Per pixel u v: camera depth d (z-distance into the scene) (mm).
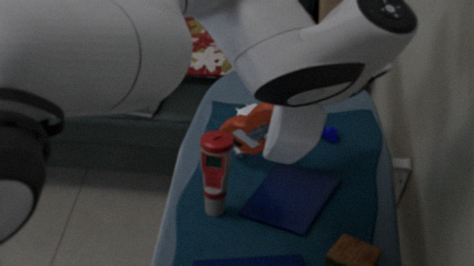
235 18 734
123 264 1911
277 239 1014
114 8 520
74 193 2101
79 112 525
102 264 1908
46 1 484
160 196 2108
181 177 1100
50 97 484
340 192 1091
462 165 909
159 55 535
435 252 984
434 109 1091
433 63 1135
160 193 2118
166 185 2144
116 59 503
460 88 963
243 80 751
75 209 2053
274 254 992
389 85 1505
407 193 1205
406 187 1218
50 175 2153
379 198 1086
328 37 719
